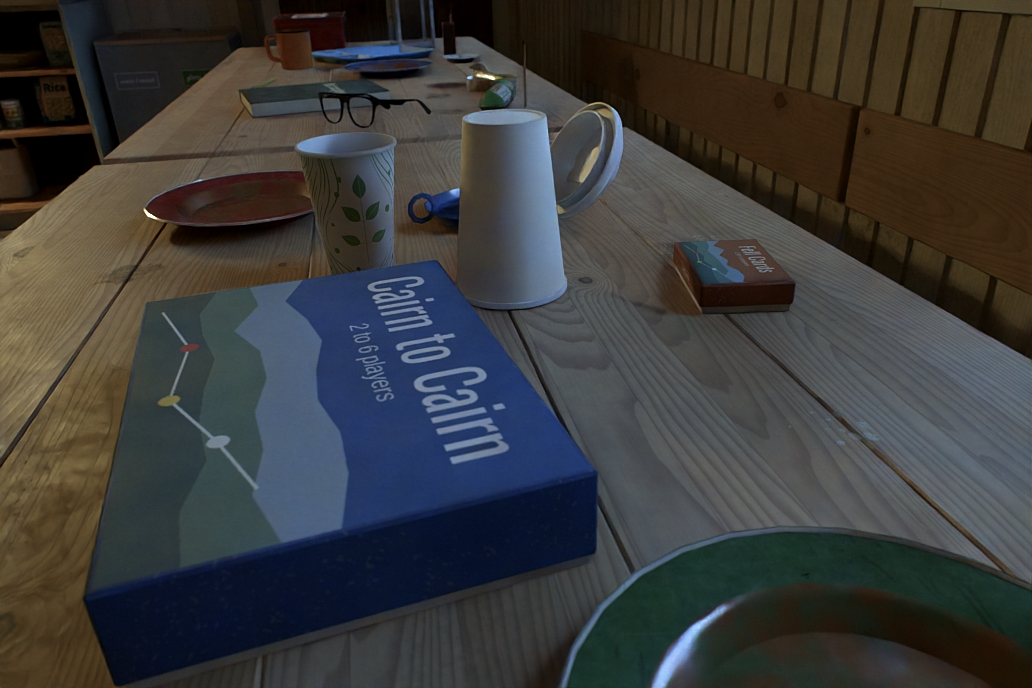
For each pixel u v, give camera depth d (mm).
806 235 710
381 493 305
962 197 1050
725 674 278
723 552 314
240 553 277
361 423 351
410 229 765
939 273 1140
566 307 583
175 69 3255
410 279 508
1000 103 998
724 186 866
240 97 1505
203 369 404
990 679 272
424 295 483
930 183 1106
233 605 281
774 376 479
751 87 1575
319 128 1248
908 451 404
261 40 3651
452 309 463
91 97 3158
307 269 676
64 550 357
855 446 410
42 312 607
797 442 414
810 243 691
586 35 2642
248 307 475
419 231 758
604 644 274
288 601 288
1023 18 951
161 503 304
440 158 1034
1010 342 1026
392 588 303
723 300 557
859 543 316
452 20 3778
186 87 3292
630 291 607
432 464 321
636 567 334
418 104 1426
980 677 274
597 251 691
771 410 444
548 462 320
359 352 416
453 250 706
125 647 273
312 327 446
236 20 3595
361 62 1879
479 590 321
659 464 401
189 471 322
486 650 297
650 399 459
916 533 348
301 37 1915
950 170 1066
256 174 908
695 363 497
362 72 1775
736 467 396
